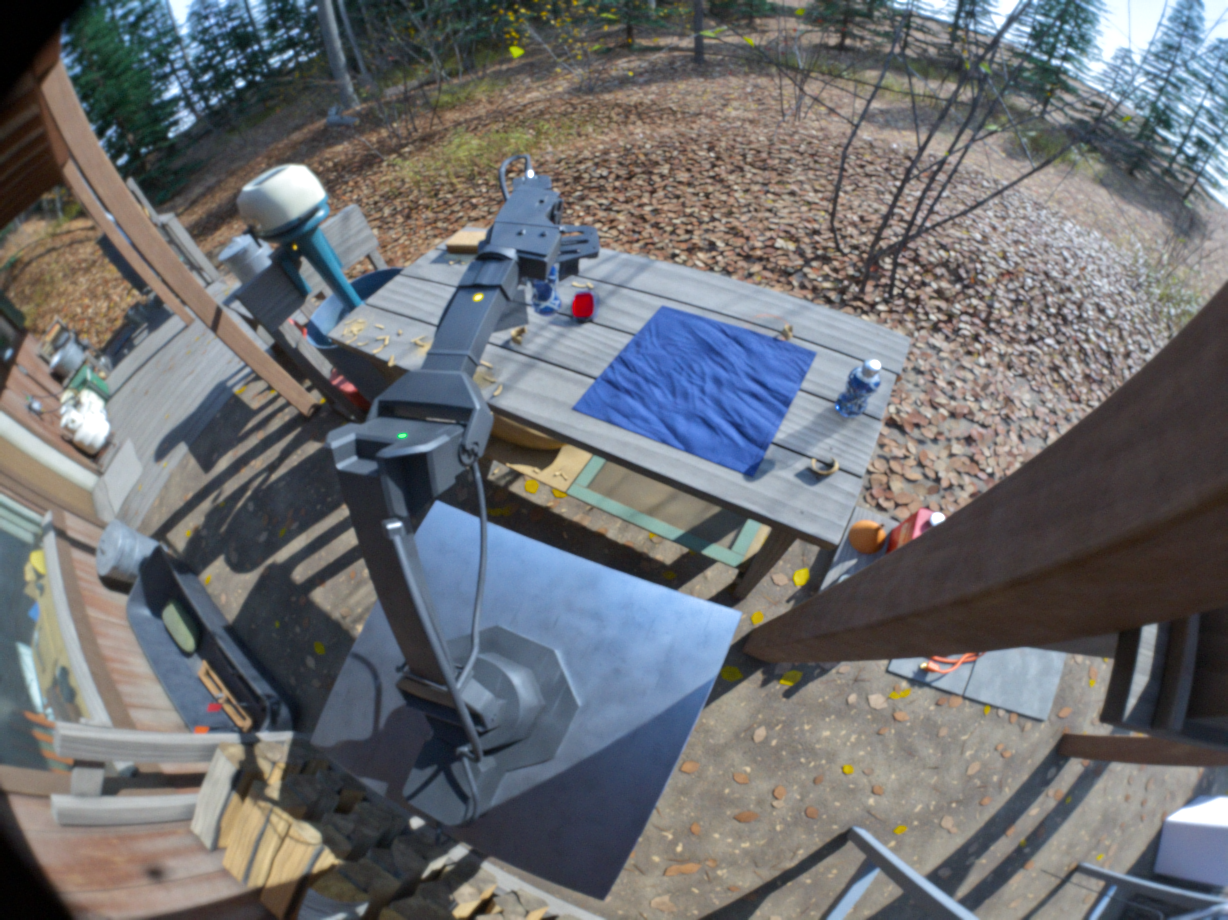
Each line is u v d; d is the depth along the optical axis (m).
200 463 1.552
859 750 1.039
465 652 0.517
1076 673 1.079
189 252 2.149
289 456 1.556
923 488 1.460
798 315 0.749
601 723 0.484
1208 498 0.077
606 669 0.519
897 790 0.964
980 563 0.216
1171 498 0.094
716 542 1.077
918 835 0.877
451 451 0.291
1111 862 0.643
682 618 0.552
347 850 0.558
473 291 0.349
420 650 0.326
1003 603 0.195
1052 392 1.943
